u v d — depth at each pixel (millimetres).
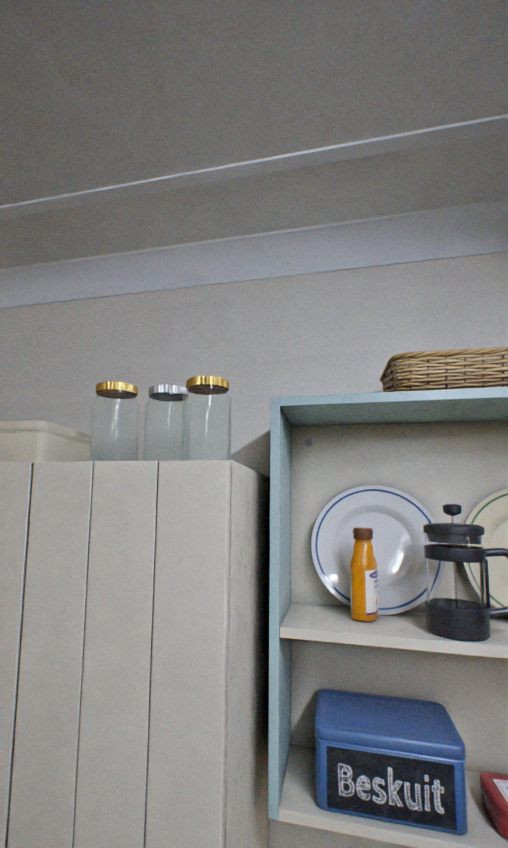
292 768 861
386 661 923
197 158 818
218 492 629
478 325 964
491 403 776
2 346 1281
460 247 987
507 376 749
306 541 992
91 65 648
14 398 1249
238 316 1108
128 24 591
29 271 1218
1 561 706
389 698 879
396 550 925
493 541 886
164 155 812
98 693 639
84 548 672
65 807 631
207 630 610
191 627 616
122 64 645
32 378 1242
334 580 925
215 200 930
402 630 772
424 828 706
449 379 772
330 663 950
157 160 825
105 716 632
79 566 670
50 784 641
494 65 637
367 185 879
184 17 582
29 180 882
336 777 743
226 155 810
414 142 767
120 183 886
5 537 709
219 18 582
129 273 1178
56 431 866
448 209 940
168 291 1166
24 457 828
